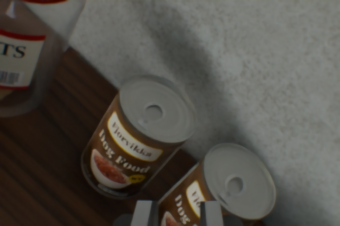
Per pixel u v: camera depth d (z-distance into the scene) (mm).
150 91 374
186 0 419
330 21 354
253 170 375
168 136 352
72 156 422
